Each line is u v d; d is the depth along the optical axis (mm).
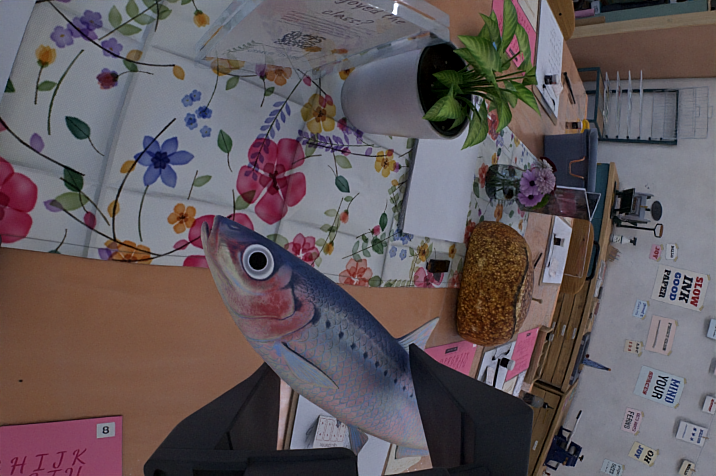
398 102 294
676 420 1956
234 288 117
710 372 1864
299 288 126
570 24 960
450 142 519
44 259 190
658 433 2024
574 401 2560
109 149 214
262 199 321
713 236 2000
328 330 132
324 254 386
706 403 1819
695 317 2014
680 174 2225
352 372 137
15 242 174
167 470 70
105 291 226
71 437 208
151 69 224
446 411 108
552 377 2383
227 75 272
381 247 454
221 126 278
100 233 217
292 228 351
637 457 2083
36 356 190
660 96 2375
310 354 127
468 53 249
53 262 195
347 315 140
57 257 197
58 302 200
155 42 222
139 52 215
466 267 605
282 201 338
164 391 269
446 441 108
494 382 855
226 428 87
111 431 232
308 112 341
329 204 381
